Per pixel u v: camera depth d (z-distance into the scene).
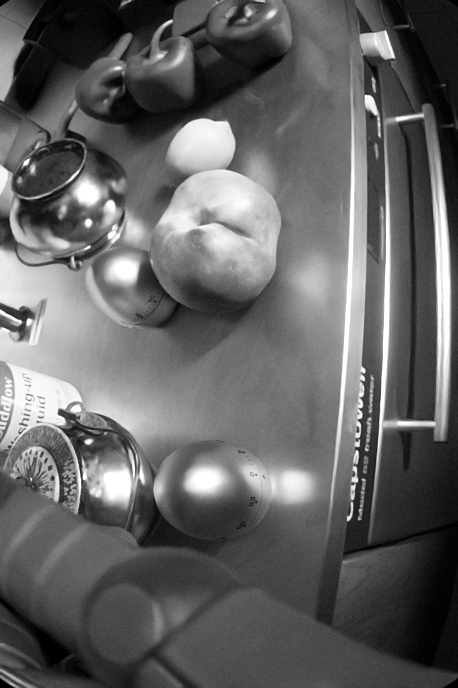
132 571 0.069
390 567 0.437
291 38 0.398
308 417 0.303
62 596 0.070
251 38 0.376
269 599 0.068
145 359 0.396
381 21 0.602
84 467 0.284
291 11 0.439
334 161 0.350
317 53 0.396
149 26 0.604
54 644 0.131
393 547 0.444
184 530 0.261
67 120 0.549
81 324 0.458
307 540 0.279
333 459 0.286
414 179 0.588
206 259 0.290
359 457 0.360
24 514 0.085
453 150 1.035
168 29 0.567
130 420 0.386
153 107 0.454
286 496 0.295
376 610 0.406
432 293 0.618
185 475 0.254
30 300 0.527
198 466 0.257
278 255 0.353
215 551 0.310
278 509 0.295
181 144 0.375
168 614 0.062
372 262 0.407
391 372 0.437
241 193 0.298
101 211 0.408
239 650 0.055
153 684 0.053
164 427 0.365
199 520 0.252
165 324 0.395
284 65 0.414
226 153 0.381
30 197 0.385
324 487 0.284
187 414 0.356
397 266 0.475
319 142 0.363
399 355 0.462
